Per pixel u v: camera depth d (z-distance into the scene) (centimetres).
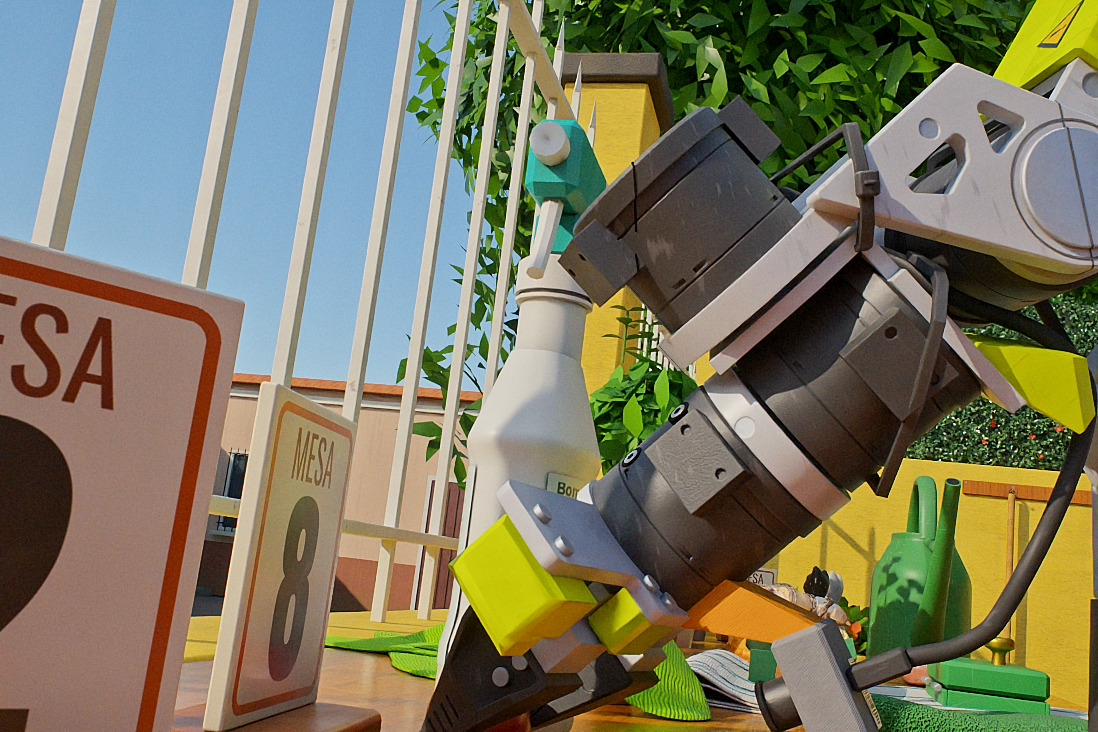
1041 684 73.8
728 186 30.6
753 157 32.9
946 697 75.0
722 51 591.8
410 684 57.3
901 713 48.9
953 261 33.2
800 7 581.6
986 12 533.1
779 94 566.6
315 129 84.7
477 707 31.7
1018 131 31.3
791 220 31.2
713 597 32.3
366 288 95.9
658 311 32.4
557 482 43.4
